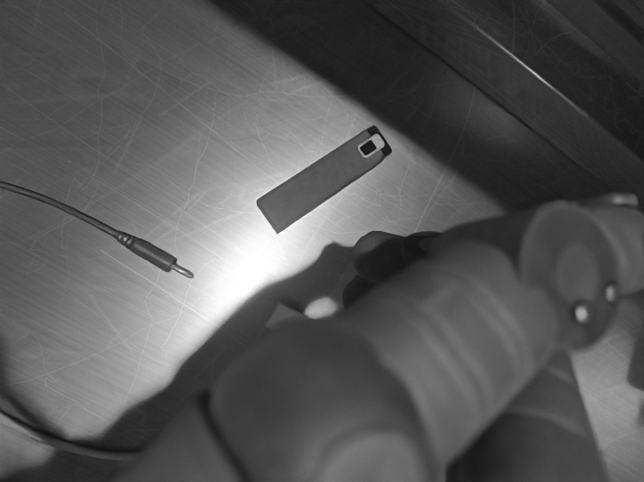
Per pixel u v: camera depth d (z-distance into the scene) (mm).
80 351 184
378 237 115
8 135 185
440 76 254
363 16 243
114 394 186
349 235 226
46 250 185
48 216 186
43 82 192
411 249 106
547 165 270
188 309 199
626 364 270
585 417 56
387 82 243
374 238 115
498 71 238
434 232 114
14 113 187
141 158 200
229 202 210
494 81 247
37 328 180
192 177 206
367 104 238
